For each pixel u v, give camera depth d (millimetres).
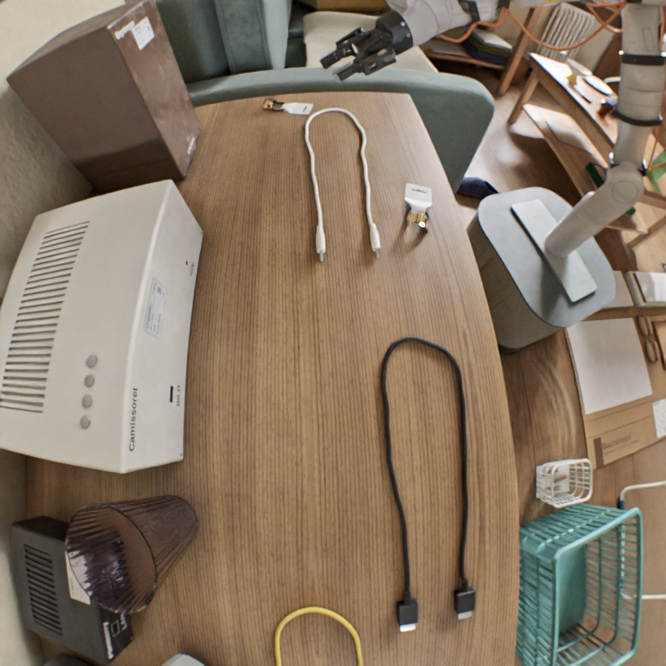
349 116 419
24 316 198
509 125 1381
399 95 449
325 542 225
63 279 210
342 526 230
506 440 251
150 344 213
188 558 216
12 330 194
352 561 218
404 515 229
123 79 209
